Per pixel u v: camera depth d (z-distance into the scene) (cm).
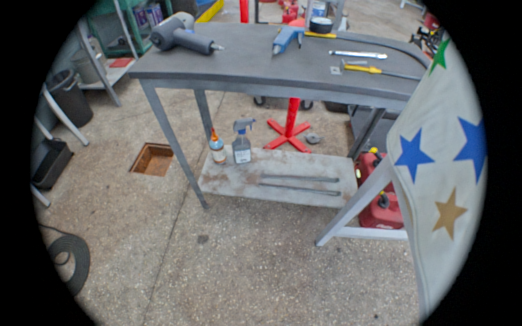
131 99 163.1
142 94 167.1
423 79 27.8
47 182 104.7
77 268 82.9
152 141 133.9
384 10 360.2
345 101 43.6
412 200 29.3
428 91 25.7
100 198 107.6
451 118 21.8
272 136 137.3
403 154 31.3
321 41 51.3
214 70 41.3
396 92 38.1
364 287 82.9
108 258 88.4
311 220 102.1
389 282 83.5
